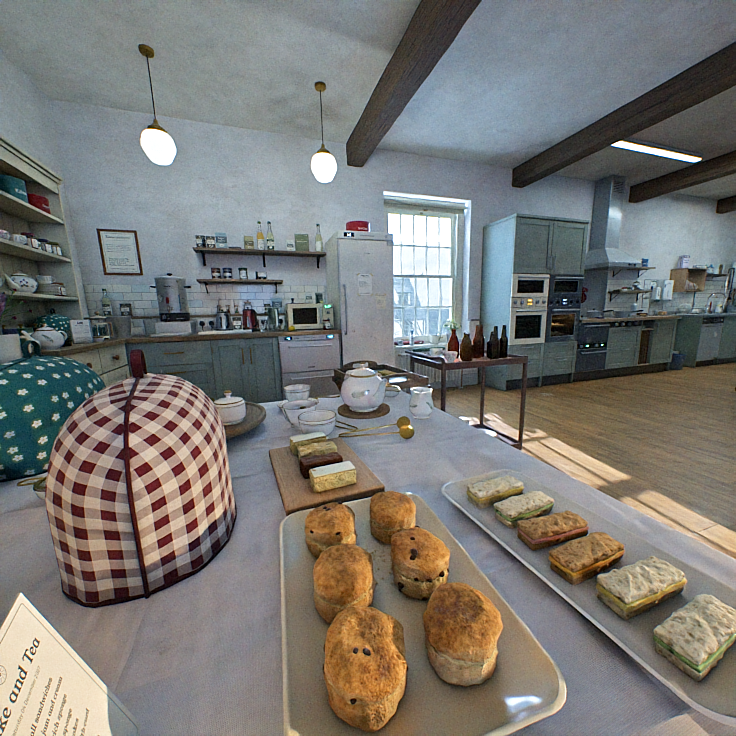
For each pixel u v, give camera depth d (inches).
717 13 83.48
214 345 115.83
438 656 10.56
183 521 15.08
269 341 121.87
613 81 107.71
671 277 227.18
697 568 14.15
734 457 89.16
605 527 17.37
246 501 21.64
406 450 29.00
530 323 173.91
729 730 9.41
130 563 14.00
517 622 11.98
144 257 125.49
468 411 135.55
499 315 166.26
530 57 96.56
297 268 144.86
